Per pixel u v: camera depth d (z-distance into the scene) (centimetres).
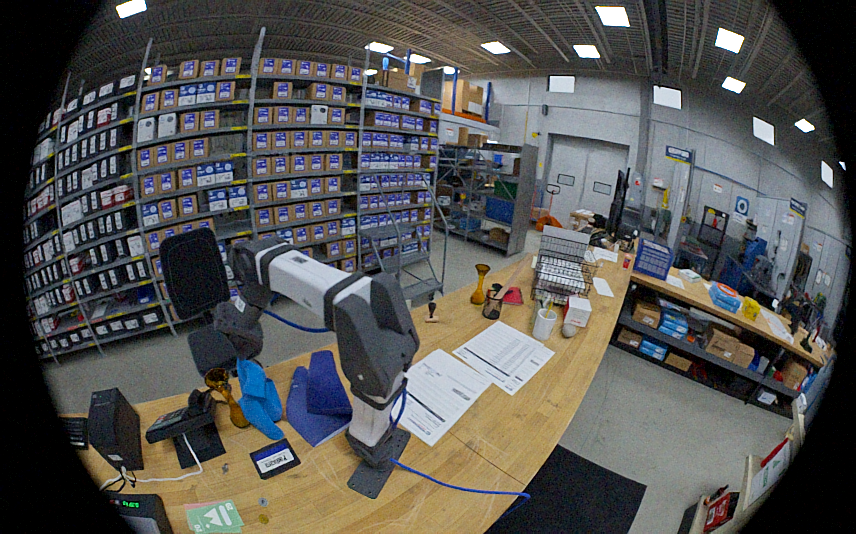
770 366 66.9
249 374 40.2
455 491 38.3
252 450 37.2
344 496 34.0
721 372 132.2
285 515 25.2
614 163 564.7
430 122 310.2
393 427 41.9
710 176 356.0
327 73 201.2
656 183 471.9
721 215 332.3
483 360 79.6
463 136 472.6
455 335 91.5
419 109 287.6
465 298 116.8
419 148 312.2
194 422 28.8
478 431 54.2
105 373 64.1
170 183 128.5
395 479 40.2
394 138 279.6
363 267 306.3
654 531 37.2
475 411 60.3
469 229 486.4
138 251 116.8
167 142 136.2
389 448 42.5
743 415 74.3
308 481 35.1
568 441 125.1
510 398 64.6
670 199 423.1
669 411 124.9
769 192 218.6
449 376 71.5
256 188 191.9
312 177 240.4
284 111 186.5
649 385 158.4
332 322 27.2
